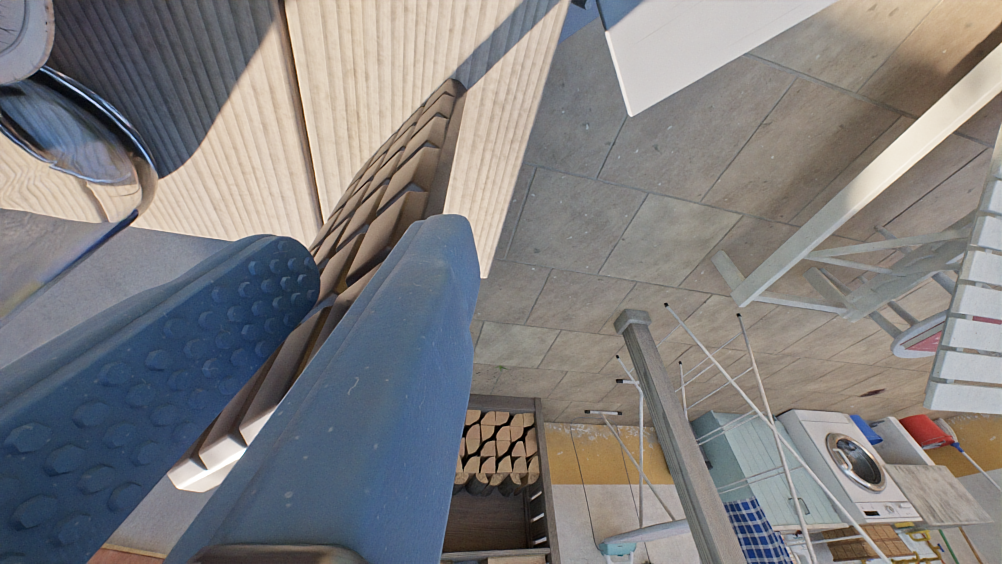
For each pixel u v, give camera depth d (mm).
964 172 1235
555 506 2447
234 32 154
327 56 163
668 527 1743
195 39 155
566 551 2275
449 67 169
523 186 1176
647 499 2655
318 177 209
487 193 223
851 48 917
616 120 1025
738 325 1915
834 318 1919
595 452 2806
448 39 160
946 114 807
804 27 876
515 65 170
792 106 1024
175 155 194
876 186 923
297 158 199
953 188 1286
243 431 67
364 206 117
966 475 3274
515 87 177
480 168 210
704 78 952
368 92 175
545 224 1304
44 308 427
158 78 165
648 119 1028
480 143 198
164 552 710
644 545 2426
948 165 1210
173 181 205
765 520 1122
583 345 1983
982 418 3228
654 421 1427
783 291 1704
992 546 3076
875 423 3254
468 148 200
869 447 2927
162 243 594
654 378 1481
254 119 182
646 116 1021
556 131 1039
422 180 94
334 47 160
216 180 206
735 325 1913
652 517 2572
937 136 818
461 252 56
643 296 1671
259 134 188
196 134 186
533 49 165
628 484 2697
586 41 871
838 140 1114
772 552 1089
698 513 1151
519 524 2298
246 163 199
